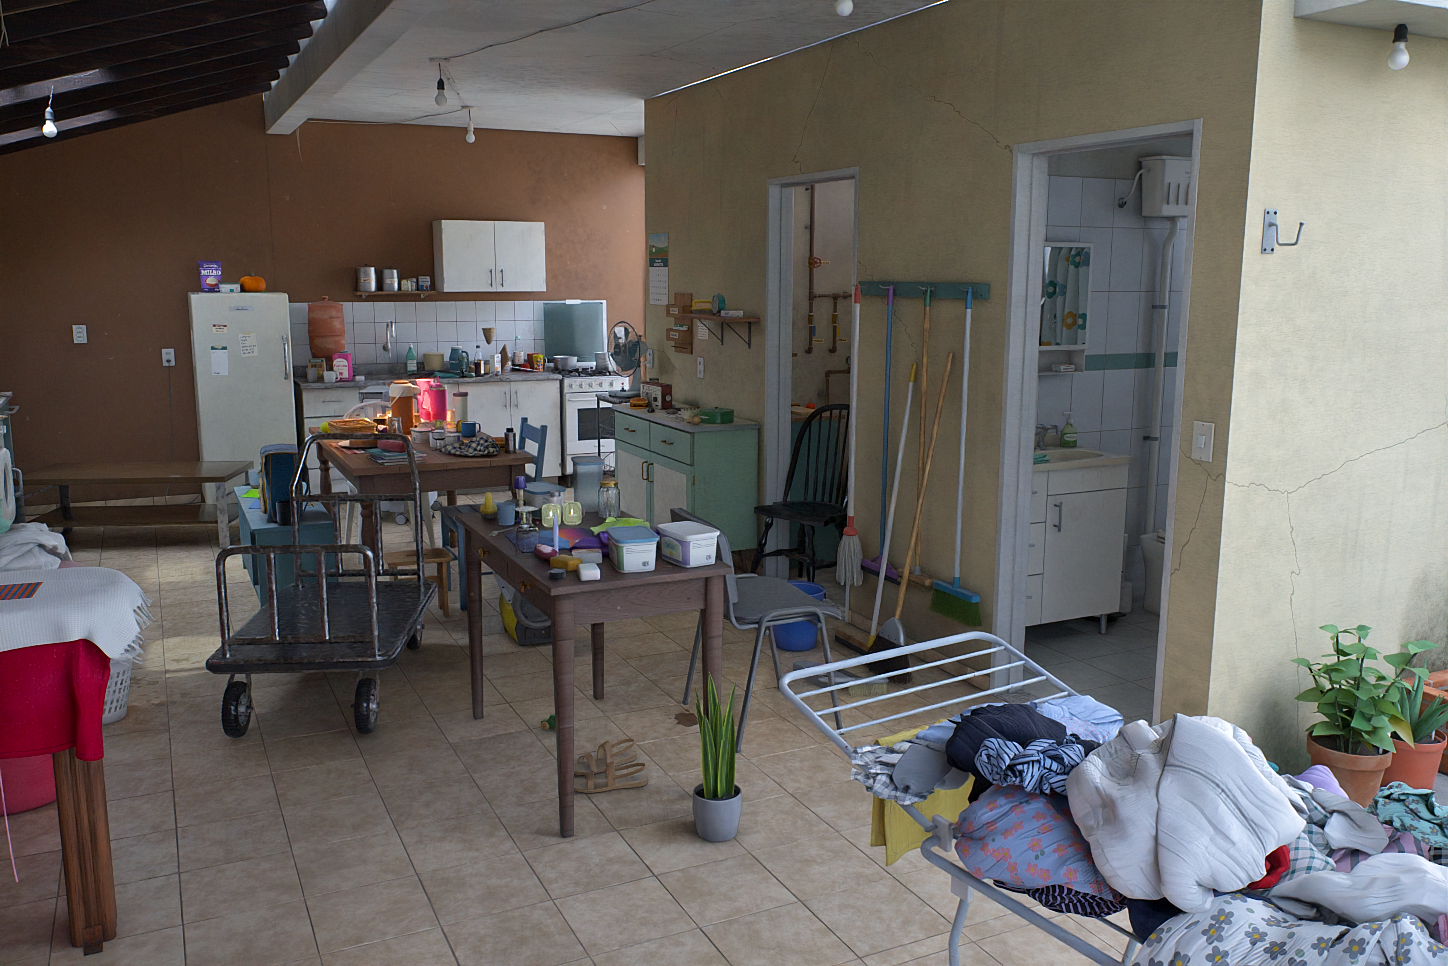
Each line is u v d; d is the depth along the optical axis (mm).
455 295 9112
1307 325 3686
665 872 3337
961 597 4755
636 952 2945
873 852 3456
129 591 2898
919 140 4909
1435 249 3901
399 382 6460
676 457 6400
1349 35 3567
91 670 2802
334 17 5340
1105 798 1421
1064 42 4114
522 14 4974
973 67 4563
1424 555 4135
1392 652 4141
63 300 7959
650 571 3548
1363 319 3798
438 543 7312
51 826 3593
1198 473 3726
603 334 9686
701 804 3493
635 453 6939
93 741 2769
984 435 4669
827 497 6795
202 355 7820
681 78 6623
